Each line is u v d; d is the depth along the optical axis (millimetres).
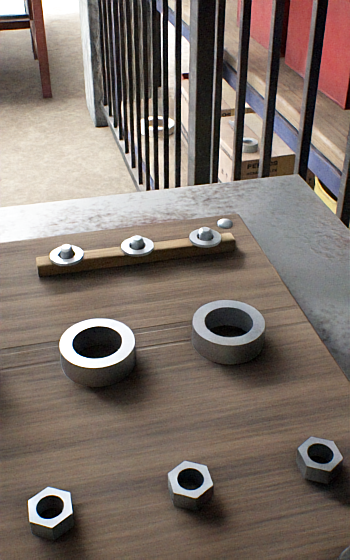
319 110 857
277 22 777
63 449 230
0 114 2673
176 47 1257
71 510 202
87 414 243
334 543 199
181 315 292
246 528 204
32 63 3245
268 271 320
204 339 264
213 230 336
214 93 1049
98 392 253
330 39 868
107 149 2376
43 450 230
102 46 2316
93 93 2467
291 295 304
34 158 2316
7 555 197
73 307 298
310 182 1647
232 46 1107
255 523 205
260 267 323
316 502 211
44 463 225
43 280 315
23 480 219
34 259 331
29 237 366
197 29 1048
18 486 217
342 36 835
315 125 814
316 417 241
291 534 202
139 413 244
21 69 3166
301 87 932
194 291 307
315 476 217
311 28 682
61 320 290
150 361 267
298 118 846
